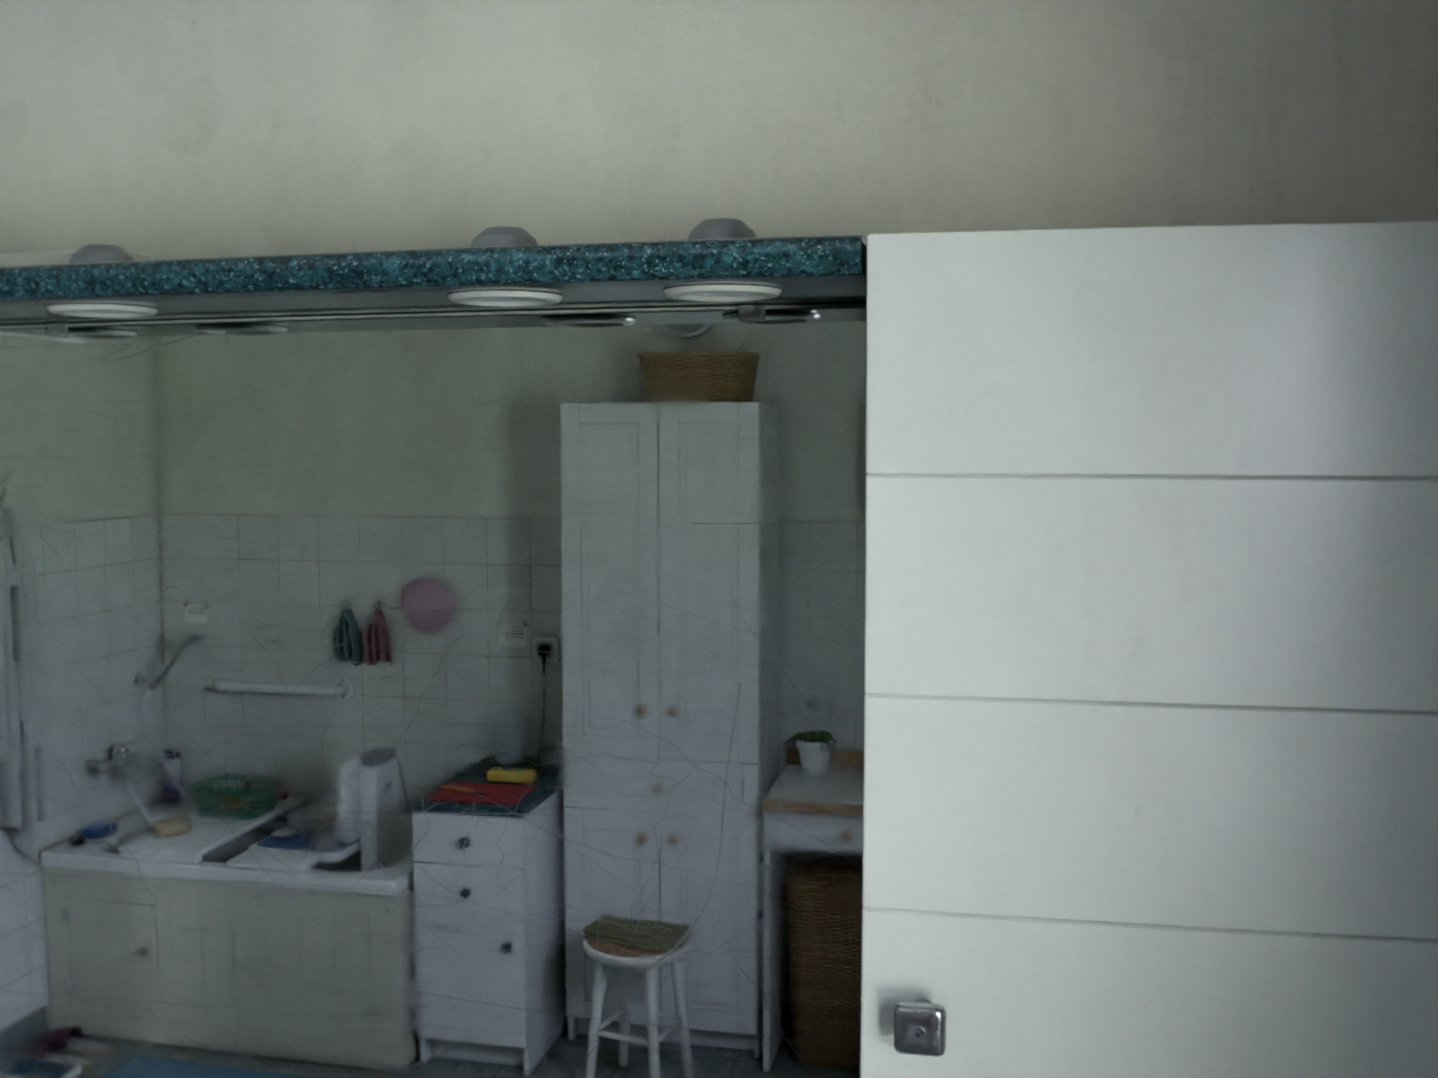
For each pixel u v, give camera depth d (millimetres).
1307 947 732
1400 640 713
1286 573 723
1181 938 746
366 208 1022
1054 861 758
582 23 978
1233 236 717
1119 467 737
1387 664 715
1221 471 726
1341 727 722
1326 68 878
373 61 1013
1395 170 873
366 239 1023
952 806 768
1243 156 892
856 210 947
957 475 757
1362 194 878
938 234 749
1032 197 922
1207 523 730
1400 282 702
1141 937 751
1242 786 734
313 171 1029
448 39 1000
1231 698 733
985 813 764
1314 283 710
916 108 934
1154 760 743
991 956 769
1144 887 749
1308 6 878
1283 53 883
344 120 1021
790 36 948
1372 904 724
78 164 1070
